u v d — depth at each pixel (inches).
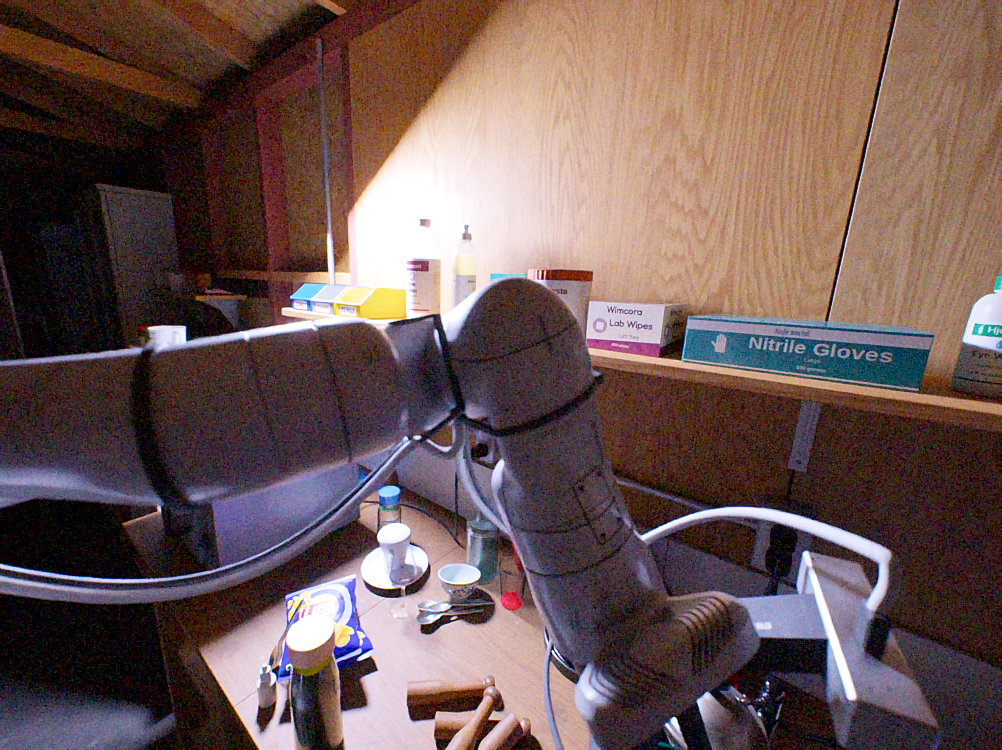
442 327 8.08
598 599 8.10
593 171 30.98
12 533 94.82
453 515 45.90
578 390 8.01
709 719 17.72
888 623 6.31
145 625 71.56
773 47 23.41
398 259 46.42
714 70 25.31
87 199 90.10
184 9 53.76
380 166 45.86
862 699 5.89
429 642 29.82
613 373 32.51
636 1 27.38
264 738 23.33
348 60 46.47
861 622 6.68
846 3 21.33
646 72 27.68
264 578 35.52
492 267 38.33
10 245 138.78
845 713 6.04
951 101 19.67
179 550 38.70
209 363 5.95
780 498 26.57
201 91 74.33
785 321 21.23
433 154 40.69
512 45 33.51
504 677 27.37
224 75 70.15
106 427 5.41
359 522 44.02
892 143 21.09
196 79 73.13
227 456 5.82
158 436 5.49
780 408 25.92
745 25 24.03
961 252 20.21
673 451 30.53
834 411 24.26
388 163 44.96
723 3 24.51
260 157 62.56
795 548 24.80
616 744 6.48
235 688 26.07
